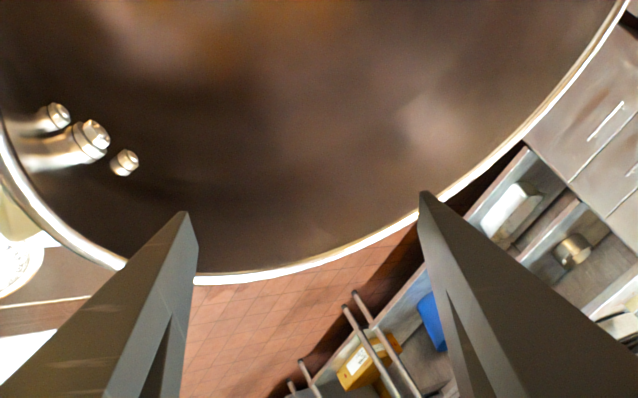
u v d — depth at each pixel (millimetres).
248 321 2955
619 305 2431
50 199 157
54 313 669
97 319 86
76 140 201
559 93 245
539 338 77
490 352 81
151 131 249
